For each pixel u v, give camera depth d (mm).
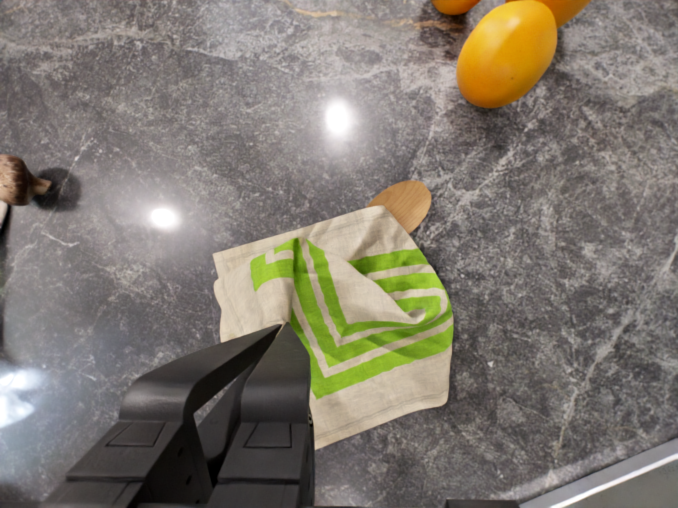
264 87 219
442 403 198
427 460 208
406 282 204
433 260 210
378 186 213
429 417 209
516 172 207
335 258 194
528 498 204
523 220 206
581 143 204
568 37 206
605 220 203
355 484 211
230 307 180
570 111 205
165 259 223
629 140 202
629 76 203
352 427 211
